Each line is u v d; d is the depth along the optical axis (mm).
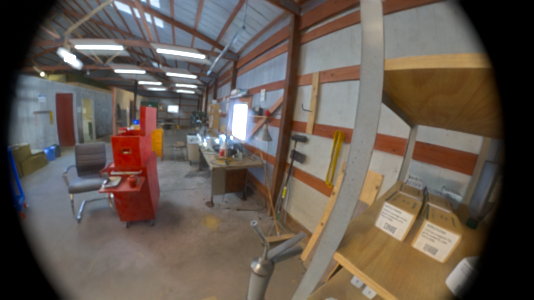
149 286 832
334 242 222
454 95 129
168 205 2047
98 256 881
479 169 337
